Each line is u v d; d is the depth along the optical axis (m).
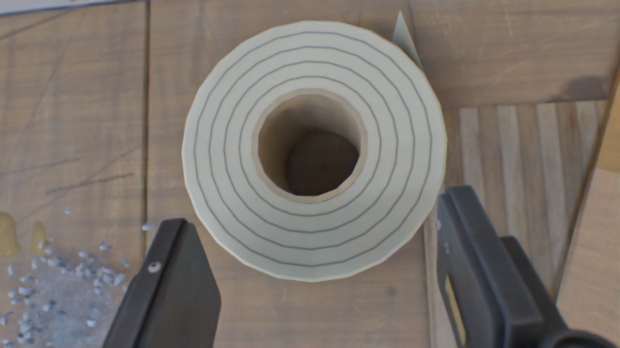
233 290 0.187
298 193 0.189
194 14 0.206
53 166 0.205
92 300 0.194
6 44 0.217
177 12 0.207
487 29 0.188
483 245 0.083
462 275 0.087
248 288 0.186
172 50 0.205
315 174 0.189
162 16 0.208
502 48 0.186
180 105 0.201
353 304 0.180
